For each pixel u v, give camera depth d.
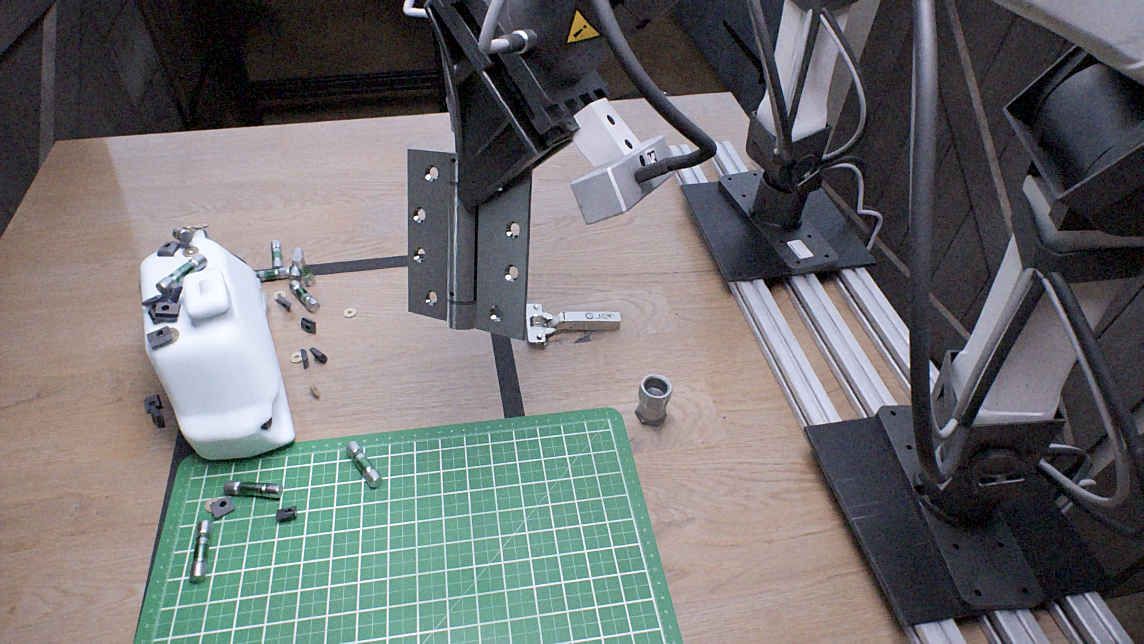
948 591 0.584
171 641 0.576
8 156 1.095
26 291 0.857
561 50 0.359
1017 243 0.433
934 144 0.259
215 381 0.623
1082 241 0.391
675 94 2.777
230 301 0.627
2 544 0.633
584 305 0.860
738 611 0.605
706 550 0.643
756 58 2.541
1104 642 0.564
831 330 0.798
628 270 0.906
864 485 0.653
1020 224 0.432
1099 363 0.390
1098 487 1.323
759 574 0.628
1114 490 1.291
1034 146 0.405
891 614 0.606
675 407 0.755
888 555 0.605
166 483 0.679
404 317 0.840
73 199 0.985
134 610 0.595
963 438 0.484
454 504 0.667
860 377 0.751
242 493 0.662
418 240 0.480
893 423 0.690
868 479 0.657
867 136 1.749
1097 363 0.391
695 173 1.010
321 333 0.819
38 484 0.676
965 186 1.488
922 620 0.567
